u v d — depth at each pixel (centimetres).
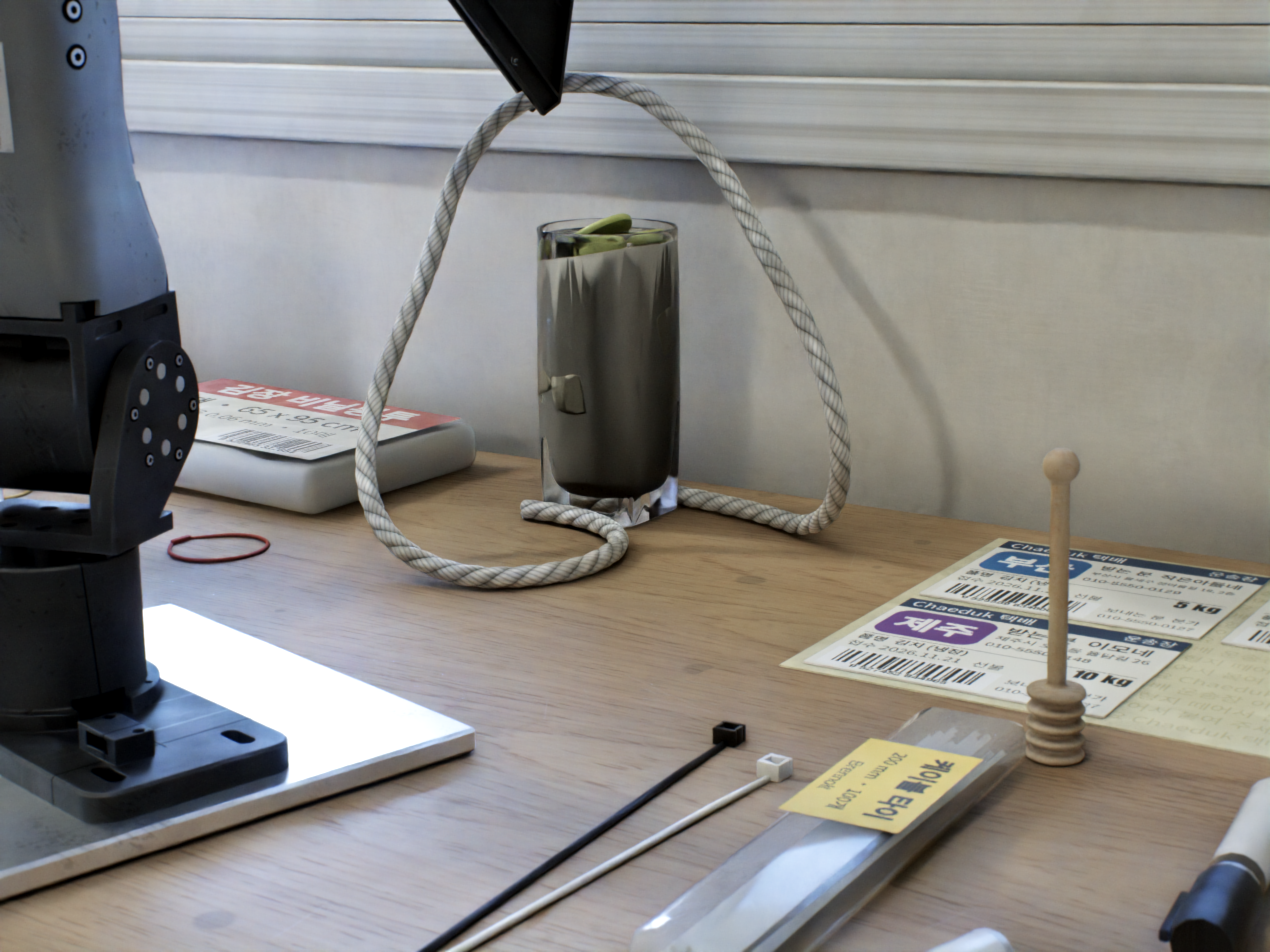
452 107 120.8
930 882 65.3
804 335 97.1
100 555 75.1
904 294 108.6
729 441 116.2
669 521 107.1
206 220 134.6
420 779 74.0
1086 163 100.8
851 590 95.2
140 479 73.6
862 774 69.2
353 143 126.7
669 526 106.2
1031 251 104.4
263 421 117.2
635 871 66.3
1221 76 97.7
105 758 70.5
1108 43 100.2
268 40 128.8
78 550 72.9
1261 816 65.7
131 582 74.9
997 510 108.1
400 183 125.4
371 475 99.6
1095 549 101.2
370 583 97.2
